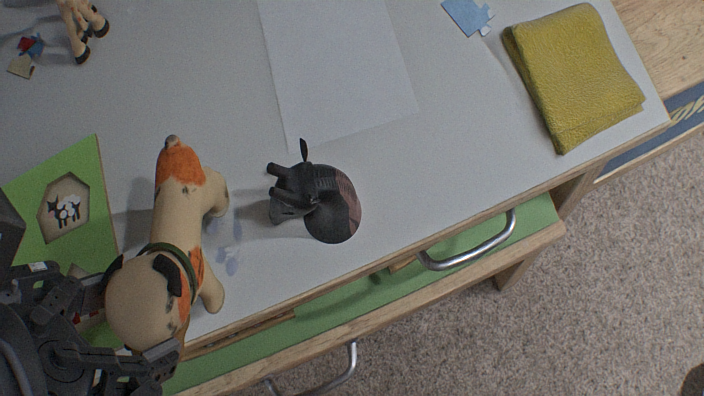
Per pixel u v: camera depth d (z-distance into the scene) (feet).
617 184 4.553
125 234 1.973
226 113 2.110
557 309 4.251
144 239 1.967
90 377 1.046
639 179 4.565
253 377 2.568
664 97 3.102
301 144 1.714
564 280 4.318
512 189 2.010
